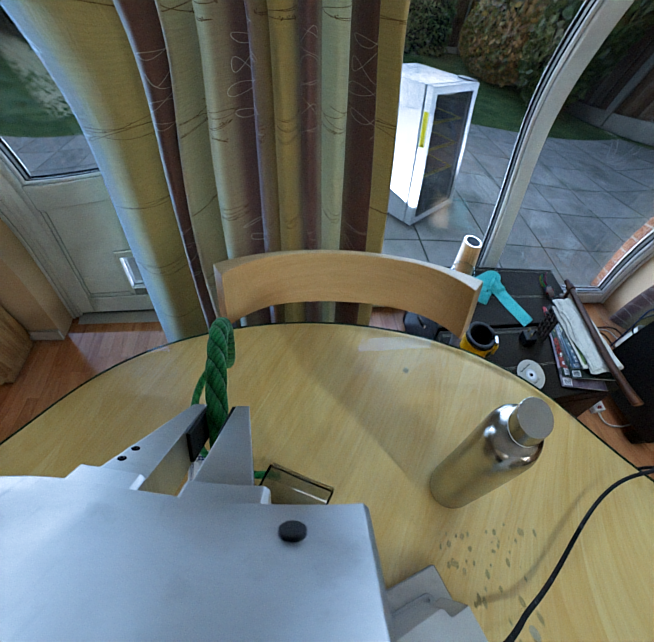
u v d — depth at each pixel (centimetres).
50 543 5.7
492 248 137.6
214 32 51.6
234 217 85.3
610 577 35.5
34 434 45.3
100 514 6.5
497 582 34.6
